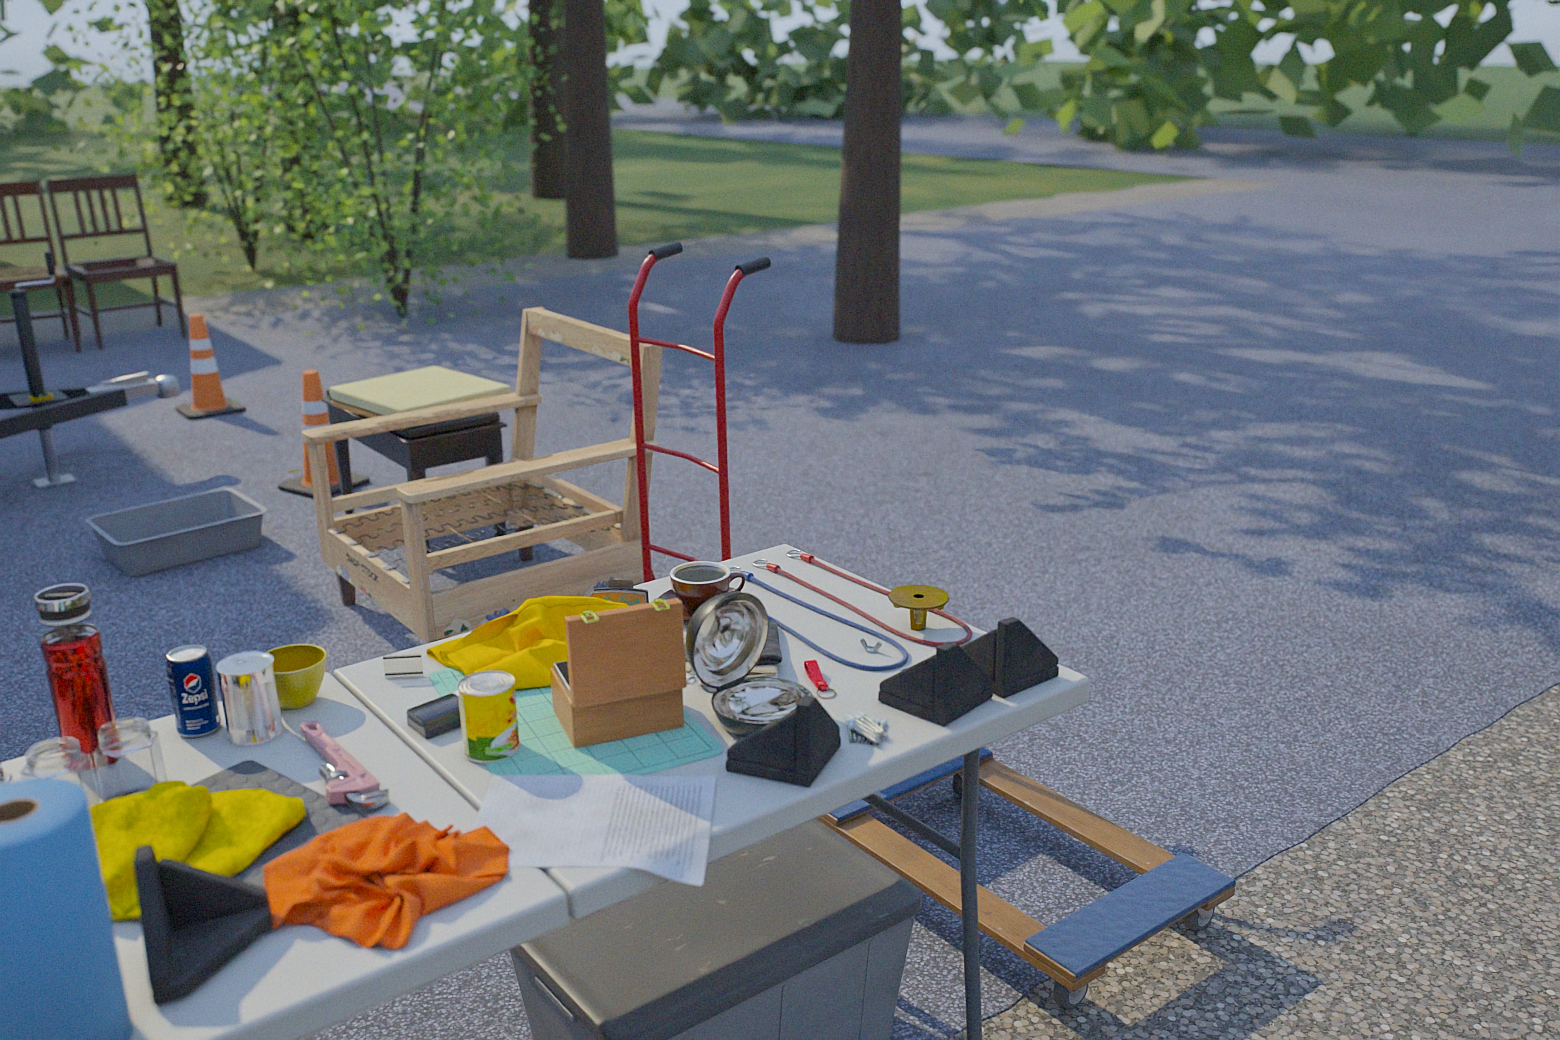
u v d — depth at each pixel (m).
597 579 3.999
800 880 2.346
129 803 1.686
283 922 1.544
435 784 1.833
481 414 4.640
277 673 1.996
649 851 1.674
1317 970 2.604
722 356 3.355
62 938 1.273
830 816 2.888
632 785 1.822
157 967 1.415
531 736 1.950
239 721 1.929
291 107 8.572
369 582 3.987
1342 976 2.587
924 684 1.968
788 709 1.992
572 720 1.900
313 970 1.471
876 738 1.918
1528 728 3.483
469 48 8.532
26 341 5.368
